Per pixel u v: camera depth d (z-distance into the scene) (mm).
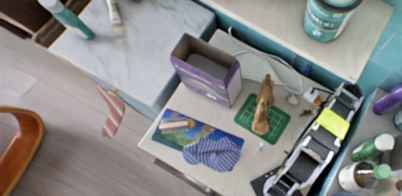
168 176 1823
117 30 1107
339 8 545
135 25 1117
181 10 1145
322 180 1113
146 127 1884
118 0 1136
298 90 1094
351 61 665
